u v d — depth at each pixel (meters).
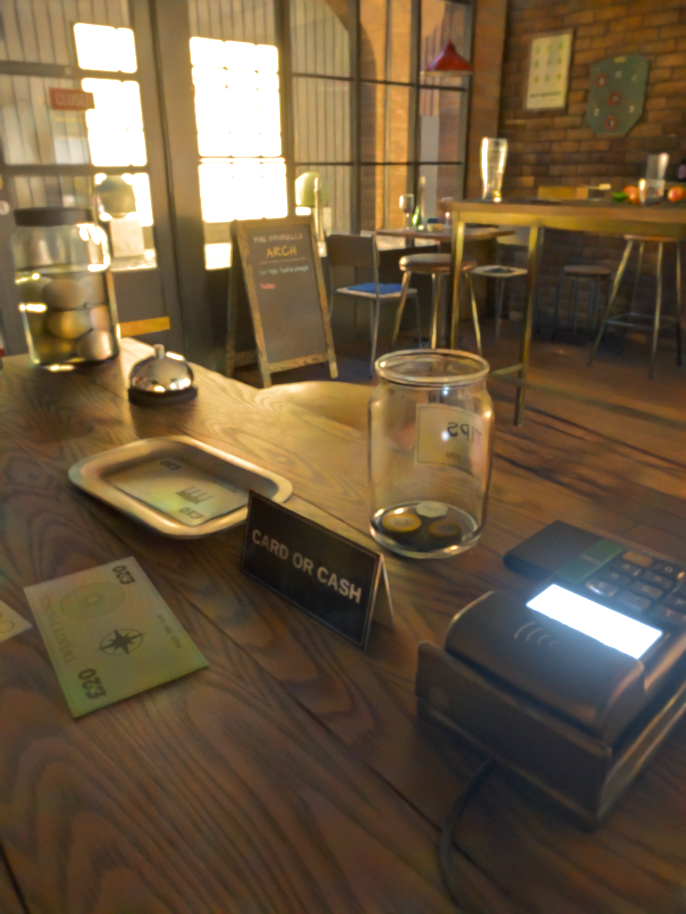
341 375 4.000
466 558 0.485
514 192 5.067
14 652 0.394
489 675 0.304
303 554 0.423
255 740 0.332
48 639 0.403
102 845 0.281
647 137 4.256
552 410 3.396
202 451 0.640
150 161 3.528
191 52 3.503
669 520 2.335
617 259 4.594
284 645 0.398
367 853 0.277
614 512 2.391
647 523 2.316
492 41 4.766
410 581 0.458
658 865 0.271
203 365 4.038
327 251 3.952
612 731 0.280
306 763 0.319
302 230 3.739
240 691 0.363
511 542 0.505
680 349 4.077
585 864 0.272
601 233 4.634
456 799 0.290
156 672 0.376
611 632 0.332
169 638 0.403
